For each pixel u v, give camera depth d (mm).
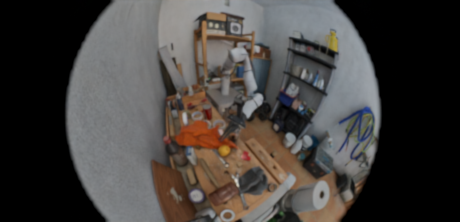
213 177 366
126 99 204
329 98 849
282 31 1145
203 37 841
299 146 1133
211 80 1402
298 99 1365
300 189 408
